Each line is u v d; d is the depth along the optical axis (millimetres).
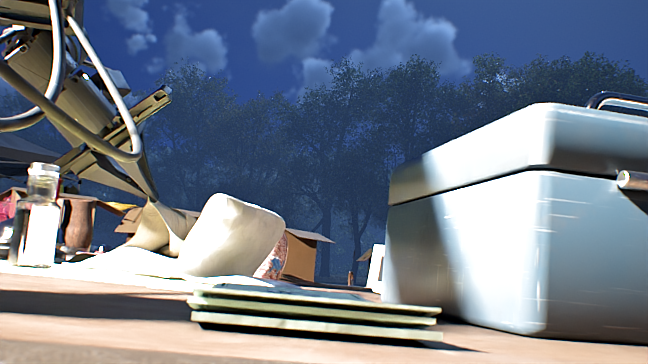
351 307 162
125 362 98
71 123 336
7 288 226
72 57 645
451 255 295
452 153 308
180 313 194
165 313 189
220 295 158
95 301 208
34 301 184
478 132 287
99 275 434
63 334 120
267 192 43738
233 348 124
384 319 158
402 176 379
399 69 40407
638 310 233
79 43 667
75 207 2015
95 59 543
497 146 263
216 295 159
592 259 232
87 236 2032
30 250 441
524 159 240
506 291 241
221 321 152
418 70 39412
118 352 105
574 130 237
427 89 40106
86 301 204
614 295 232
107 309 183
